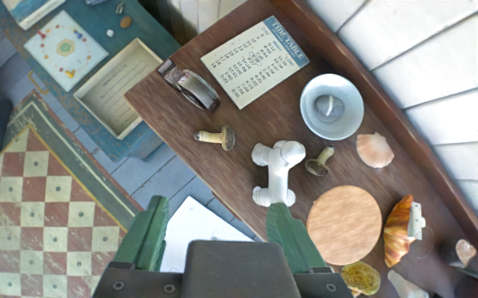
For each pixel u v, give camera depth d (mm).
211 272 66
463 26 228
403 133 402
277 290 63
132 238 118
